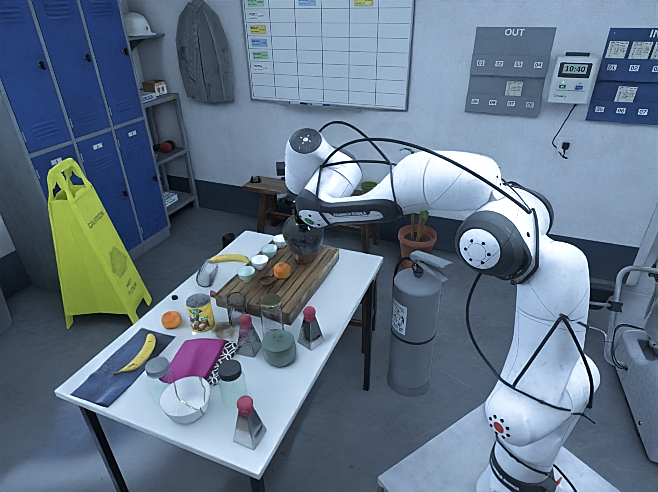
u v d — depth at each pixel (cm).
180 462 182.4
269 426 110.0
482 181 72.6
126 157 295.6
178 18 309.0
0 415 204.7
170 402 113.3
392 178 82.2
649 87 231.1
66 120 251.3
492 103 261.3
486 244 67.7
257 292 151.7
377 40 271.0
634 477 173.0
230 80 315.6
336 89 295.8
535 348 73.8
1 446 190.6
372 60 277.8
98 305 251.9
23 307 275.3
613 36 226.8
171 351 133.8
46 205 249.3
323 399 208.9
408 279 185.2
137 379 124.3
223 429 109.6
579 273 68.2
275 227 361.3
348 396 210.1
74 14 244.5
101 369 127.6
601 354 230.5
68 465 182.3
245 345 135.4
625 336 215.1
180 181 392.4
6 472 180.2
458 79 264.9
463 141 281.1
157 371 110.7
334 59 286.8
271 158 343.5
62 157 253.1
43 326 259.1
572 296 68.8
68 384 123.3
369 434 192.0
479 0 242.0
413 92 278.6
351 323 227.6
